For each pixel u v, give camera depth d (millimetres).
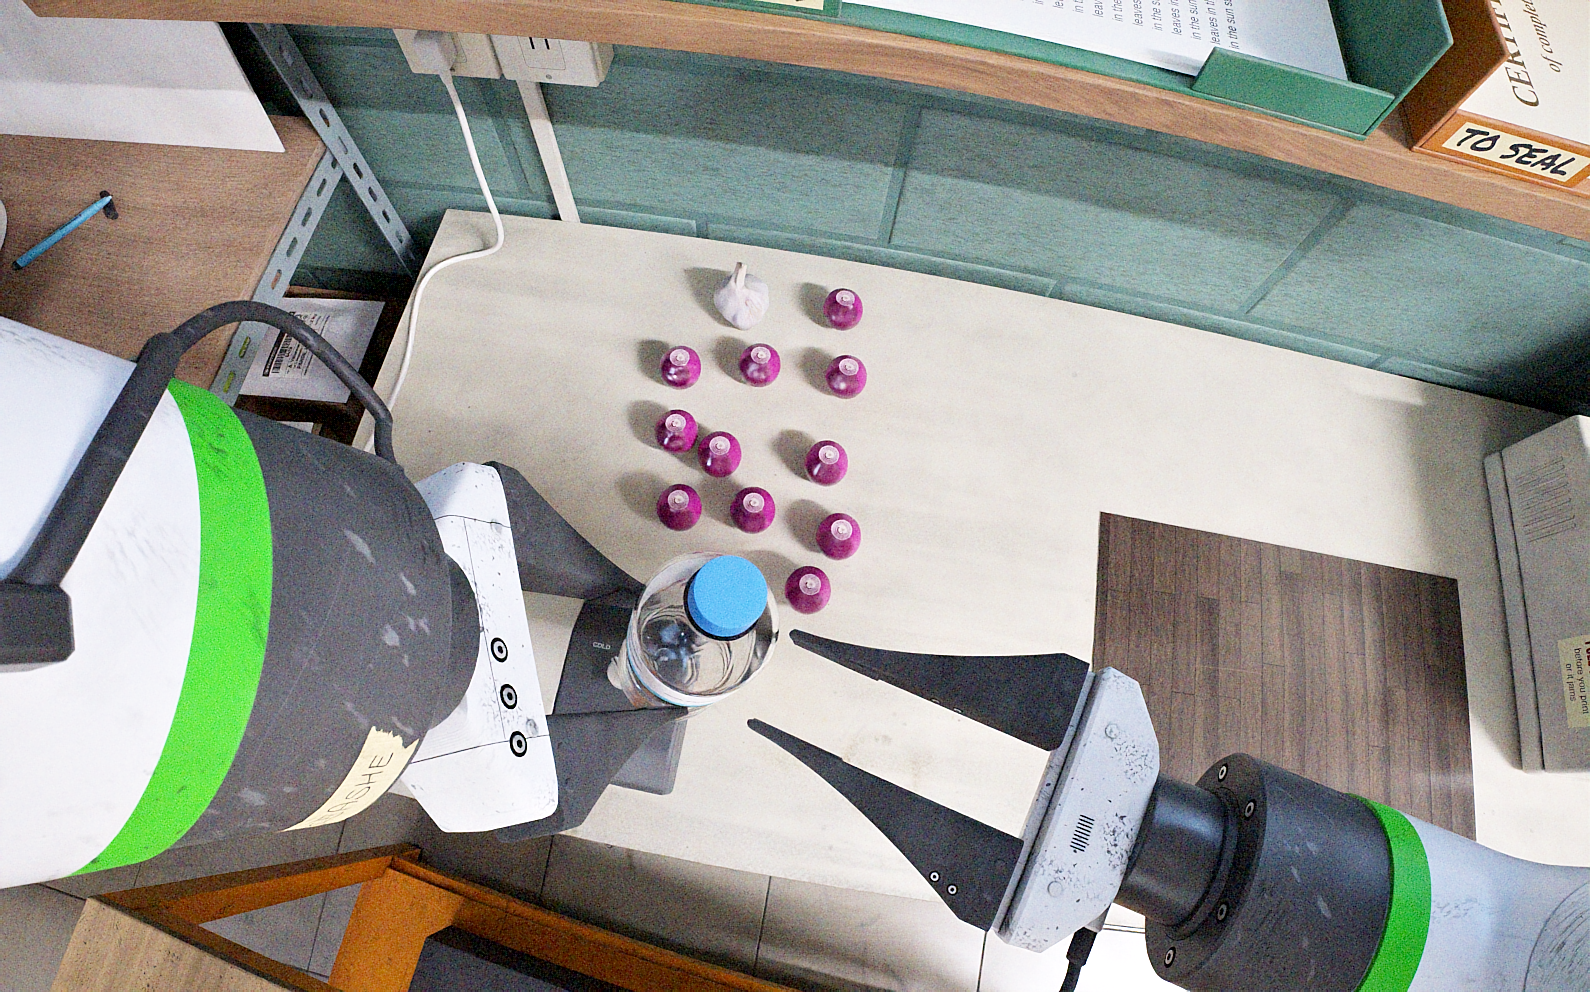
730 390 767
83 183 684
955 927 1309
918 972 1284
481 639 225
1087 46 293
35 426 98
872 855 632
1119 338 796
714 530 721
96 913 627
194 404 133
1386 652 688
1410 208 594
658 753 588
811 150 692
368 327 931
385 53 645
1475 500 744
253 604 126
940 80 308
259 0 313
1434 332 728
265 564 129
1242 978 250
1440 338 734
